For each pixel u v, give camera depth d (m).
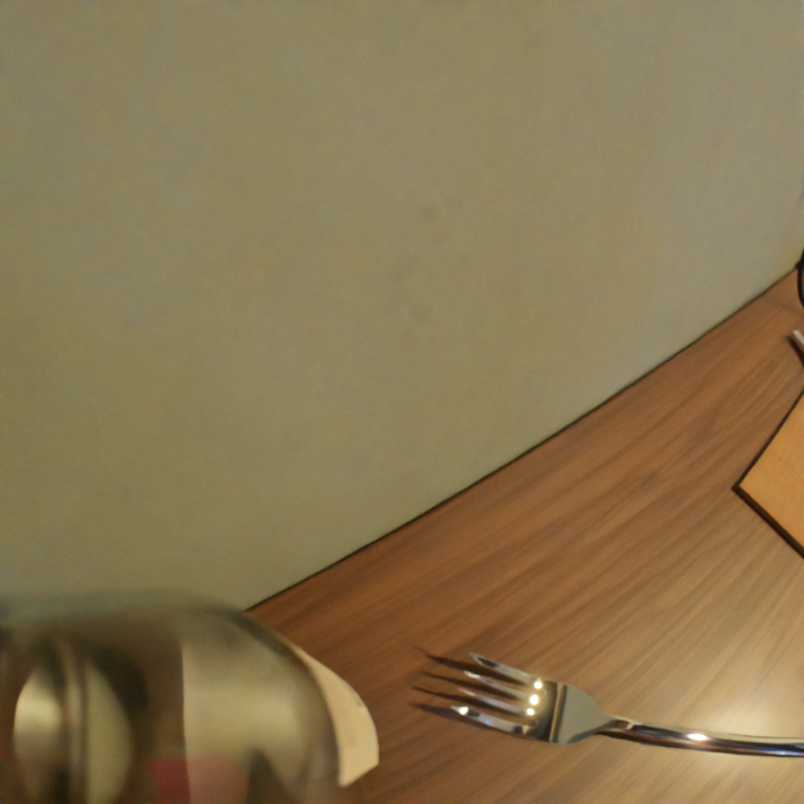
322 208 0.092
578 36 0.091
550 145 0.113
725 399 0.262
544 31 0.086
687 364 0.283
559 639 0.178
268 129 0.074
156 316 0.086
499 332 0.160
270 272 0.096
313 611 0.189
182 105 0.062
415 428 0.171
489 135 0.101
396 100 0.083
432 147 0.096
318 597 0.193
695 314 0.273
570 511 0.218
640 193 0.150
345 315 0.116
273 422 0.127
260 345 0.107
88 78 0.050
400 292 0.122
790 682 0.149
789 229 0.295
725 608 0.178
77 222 0.065
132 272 0.077
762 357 0.288
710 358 0.287
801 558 0.189
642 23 0.095
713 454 0.235
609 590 0.190
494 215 0.121
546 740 0.149
